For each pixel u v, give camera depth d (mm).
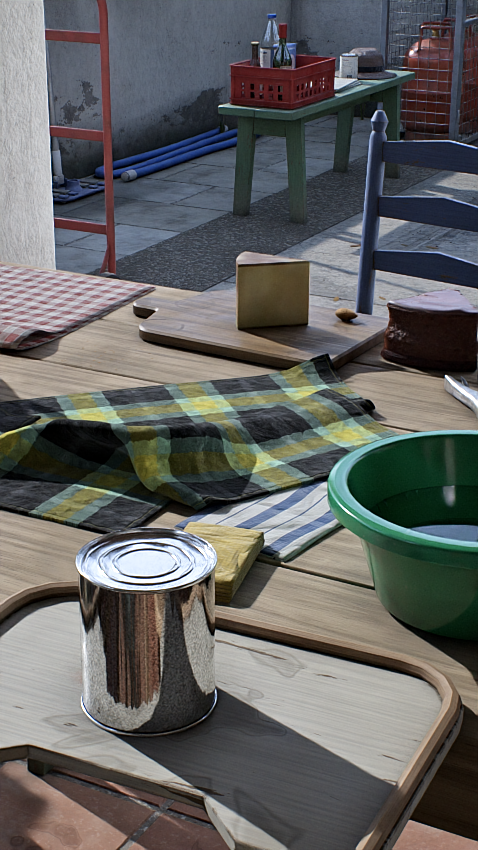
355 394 1746
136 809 2220
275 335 1914
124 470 1529
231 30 7480
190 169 6699
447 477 1347
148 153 6878
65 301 2102
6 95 3448
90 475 1516
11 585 1297
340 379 1792
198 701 1061
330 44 7994
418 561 1167
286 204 6040
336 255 5279
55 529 1405
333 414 1654
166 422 1659
